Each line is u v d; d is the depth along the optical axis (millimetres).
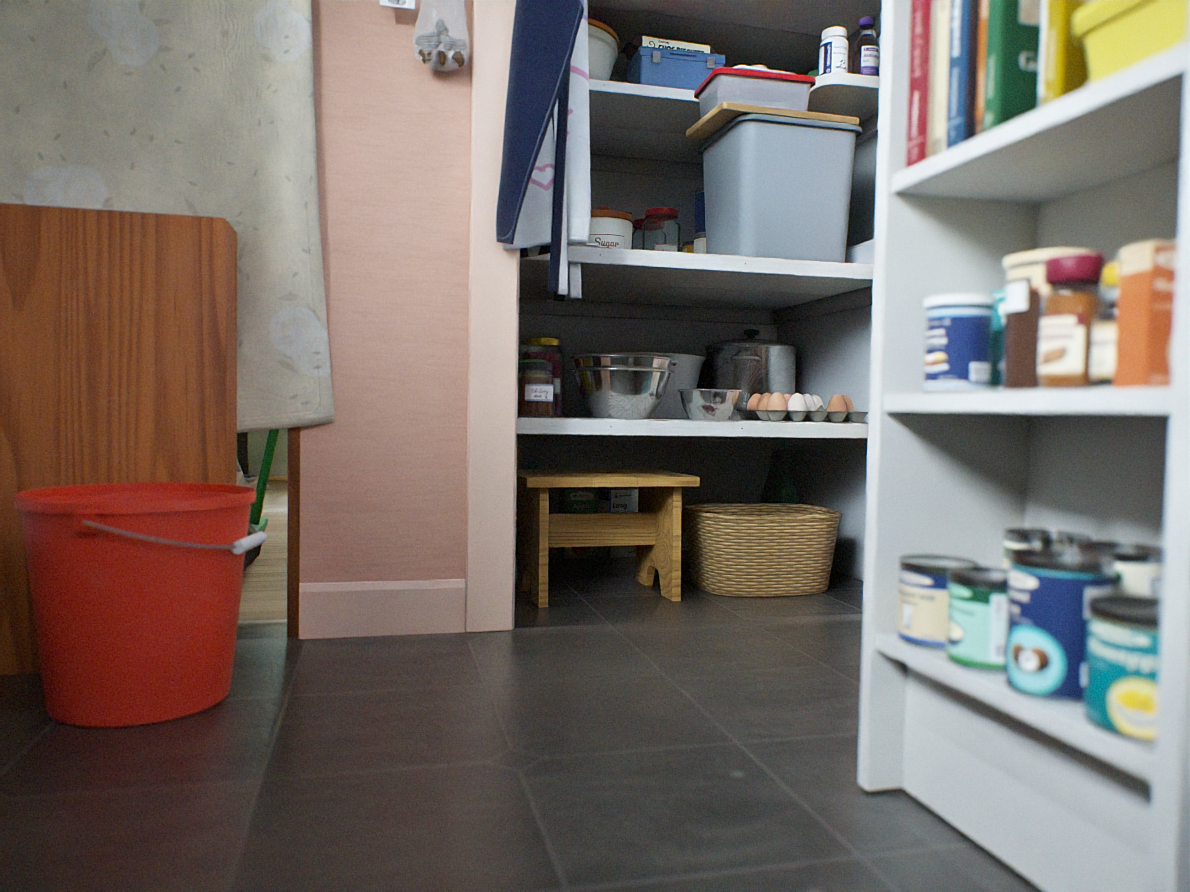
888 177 859
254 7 1411
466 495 1508
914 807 859
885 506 875
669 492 1803
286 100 1383
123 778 893
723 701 1166
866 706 887
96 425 1237
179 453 1265
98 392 1236
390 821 810
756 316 2454
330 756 958
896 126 859
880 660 882
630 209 2376
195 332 1262
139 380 1248
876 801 871
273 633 1474
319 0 1415
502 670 1287
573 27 1420
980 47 750
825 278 1884
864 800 873
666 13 1983
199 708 1087
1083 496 838
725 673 1293
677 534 1788
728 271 1743
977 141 735
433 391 1486
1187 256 539
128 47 1347
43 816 808
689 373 2109
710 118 1782
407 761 949
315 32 1416
